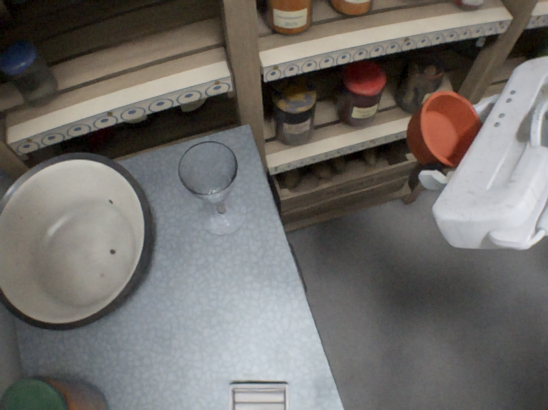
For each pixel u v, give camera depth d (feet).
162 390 1.739
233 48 1.899
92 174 1.919
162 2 2.309
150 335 1.834
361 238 4.682
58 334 1.827
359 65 2.855
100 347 1.808
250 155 2.184
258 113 2.416
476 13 2.251
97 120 2.031
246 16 1.749
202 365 1.784
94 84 2.059
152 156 2.188
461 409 3.929
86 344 1.812
